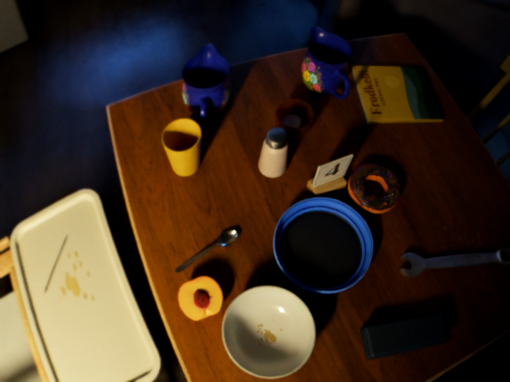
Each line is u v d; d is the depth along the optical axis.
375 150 0.904
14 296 0.741
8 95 1.423
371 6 1.284
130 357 0.638
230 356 0.624
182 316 0.682
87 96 1.544
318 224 0.805
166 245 0.716
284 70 0.923
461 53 1.504
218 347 0.681
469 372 1.566
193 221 0.746
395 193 0.840
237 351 0.664
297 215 0.795
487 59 1.533
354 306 0.771
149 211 0.728
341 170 0.799
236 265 0.740
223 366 0.672
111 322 0.648
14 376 0.679
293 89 0.909
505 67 1.068
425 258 0.830
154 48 1.722
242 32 1.882
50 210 0.665
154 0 1.837
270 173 0.799
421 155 0.931
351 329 0.754
